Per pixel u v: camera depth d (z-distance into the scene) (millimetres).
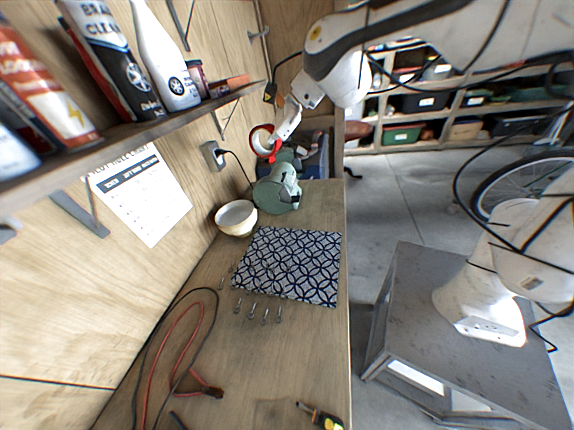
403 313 603
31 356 329
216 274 679
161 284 585
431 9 224
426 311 595
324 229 754
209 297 613
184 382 448
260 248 731
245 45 1081
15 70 211
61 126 252
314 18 1184
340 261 628
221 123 874
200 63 477
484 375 463
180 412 407
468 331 531
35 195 185
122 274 476
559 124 2056
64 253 371
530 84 2159
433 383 799
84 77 395
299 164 939
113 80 300
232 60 953
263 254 705
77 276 391
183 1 643
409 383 879
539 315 1090
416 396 844
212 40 798
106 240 442
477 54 244
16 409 311
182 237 664
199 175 741
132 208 497
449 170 2342
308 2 1141
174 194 627
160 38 367
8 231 303
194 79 486
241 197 1071
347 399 377
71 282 382
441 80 2227
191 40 684
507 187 1936
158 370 477
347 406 369
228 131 932
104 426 409
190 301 614
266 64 1379
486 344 507
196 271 707
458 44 244
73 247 385
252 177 1205
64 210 371
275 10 1197
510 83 2468
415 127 2626
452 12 220
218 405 405
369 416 918
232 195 978
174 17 601
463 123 2506
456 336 533
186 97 432
